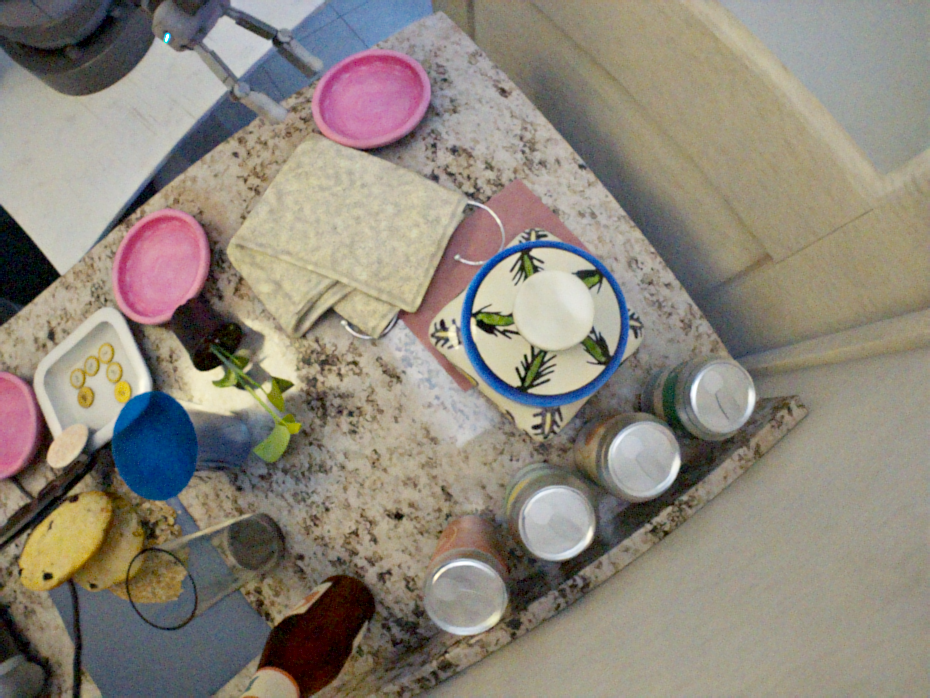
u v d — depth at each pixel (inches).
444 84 20.04
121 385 18.37
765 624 7.82
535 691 10.71
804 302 20.27
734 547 11.20
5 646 16.49
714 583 10.36
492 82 19.98
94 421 18.30
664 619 10.37
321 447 18.10
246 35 22.49
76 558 13.69
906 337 12.97
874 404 11.97
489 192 19.25
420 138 19.69
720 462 15.04
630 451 13.42
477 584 11.91
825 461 11.51
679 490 15.38
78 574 15.02
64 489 15.27
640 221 30.04
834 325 19.15
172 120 21.91
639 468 13.35
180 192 19.84
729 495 14.15
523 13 24.66
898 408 10.84
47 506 14.70
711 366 13.69
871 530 7.95
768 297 22.68
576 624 12.97
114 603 17.36
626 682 8.96
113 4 20.78
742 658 7.42
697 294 30.12
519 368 12.62
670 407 14.50
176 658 16.98
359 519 17.69
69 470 15.33
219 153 20.02
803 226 17.52
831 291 18.15
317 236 17.95
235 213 19.55
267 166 19.80
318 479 17.94
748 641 7.72
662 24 16.81
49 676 17.04
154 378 18.70
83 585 15.22
